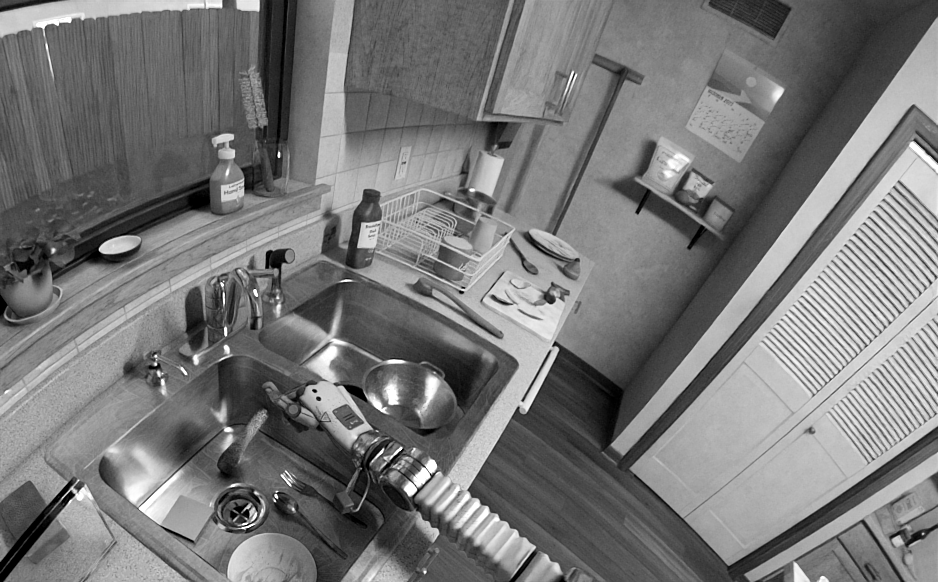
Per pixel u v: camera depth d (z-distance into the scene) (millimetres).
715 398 1315
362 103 649
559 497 1844
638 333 1797
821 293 652
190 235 643
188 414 817
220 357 785
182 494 887
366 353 1076
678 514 1868
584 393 2178
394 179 972
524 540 514
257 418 872
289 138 701
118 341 690
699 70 565
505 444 1939
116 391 741
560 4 313
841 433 872
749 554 1611
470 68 424
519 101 519
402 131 820
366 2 384
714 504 1643
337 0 375
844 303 600
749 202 841
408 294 920
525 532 1754
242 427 953
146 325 717
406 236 1030
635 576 1711
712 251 1150
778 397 1052
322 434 838
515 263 1077
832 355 750
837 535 1106
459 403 1016
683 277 1366
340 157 760
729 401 1263
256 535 782
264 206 708
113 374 735
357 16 418
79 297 561
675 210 1144
